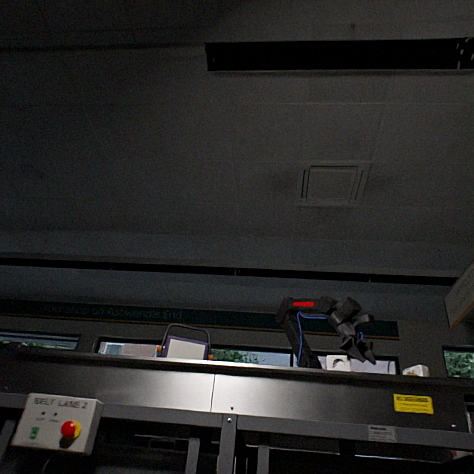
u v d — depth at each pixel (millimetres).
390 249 4569
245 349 6053
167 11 2612
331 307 1435
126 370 1222
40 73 3087
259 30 2661
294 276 4629
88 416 1067
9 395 1172
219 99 3133
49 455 1038
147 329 6258
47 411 1082
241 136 3413
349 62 2458
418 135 3235
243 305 6162
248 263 4643
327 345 5904
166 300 6284
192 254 5068
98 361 1244
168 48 2520
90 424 1057
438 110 3026
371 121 3169
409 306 5658
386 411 1103
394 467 1498
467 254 4506
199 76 2985
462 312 3832
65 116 3419
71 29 2776
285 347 5966
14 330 6486
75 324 6400
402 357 5728
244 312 6278
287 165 3641
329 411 1114
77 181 4108
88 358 1243
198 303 6255
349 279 4559
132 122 3404
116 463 1190
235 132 3384
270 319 6181
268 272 4617
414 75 2814
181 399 1162
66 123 3483
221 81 3002
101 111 3339
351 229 4340
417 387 1132
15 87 3216
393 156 3441
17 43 2897
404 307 5697
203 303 6238
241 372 1192
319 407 1122
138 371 1217
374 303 5697
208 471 1161
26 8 2686
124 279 5811
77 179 4082
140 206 4349
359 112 3111
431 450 1495
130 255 5233
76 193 4273
